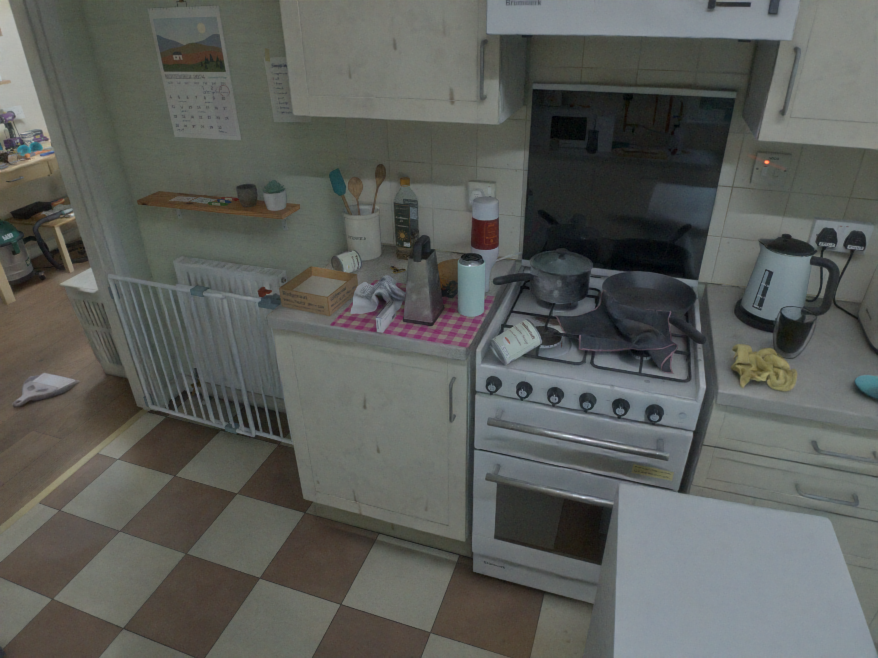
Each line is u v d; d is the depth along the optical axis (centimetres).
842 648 82.2
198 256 246.7
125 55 211.5
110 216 233.0
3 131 407.3
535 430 147.3
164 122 220.0
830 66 120.0
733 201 167.9
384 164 198.2
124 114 224.2
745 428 137.9
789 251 147.3
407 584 193.5
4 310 369.0
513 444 159.4
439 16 140.9
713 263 178.2
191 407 260.1
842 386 133.7
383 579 195.3
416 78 149.9
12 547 207.1
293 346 173.1
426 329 159.6
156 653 173.0
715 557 96.8
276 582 194.6
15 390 292.2
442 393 163.1
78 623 181.3
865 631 84.3
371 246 199.1
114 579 195.7
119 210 238.7
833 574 93.1
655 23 114.2
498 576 190.1
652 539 100.4
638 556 97.5
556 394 145.1
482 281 161.0
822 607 88.1
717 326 158.5
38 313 364.5
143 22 202.7
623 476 152.5
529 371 148.8
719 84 155.0
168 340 277.0
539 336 147.6
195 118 213.8
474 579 194.7
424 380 163.0
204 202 221.6
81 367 309.9
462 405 162.4
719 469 145.6
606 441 142.6
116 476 238.6
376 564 200.5
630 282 178.5
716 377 138.4
